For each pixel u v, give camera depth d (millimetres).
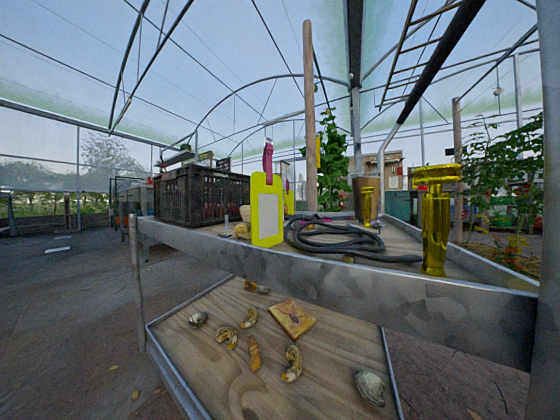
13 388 380
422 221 123
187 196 348
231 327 479
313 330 467
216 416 257
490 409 344
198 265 1357
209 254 210
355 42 1441
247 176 512
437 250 112
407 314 90
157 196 457
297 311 545
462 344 76
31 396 367
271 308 563
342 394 291
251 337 393
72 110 2631
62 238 2130
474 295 74
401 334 599
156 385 423
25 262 1243
